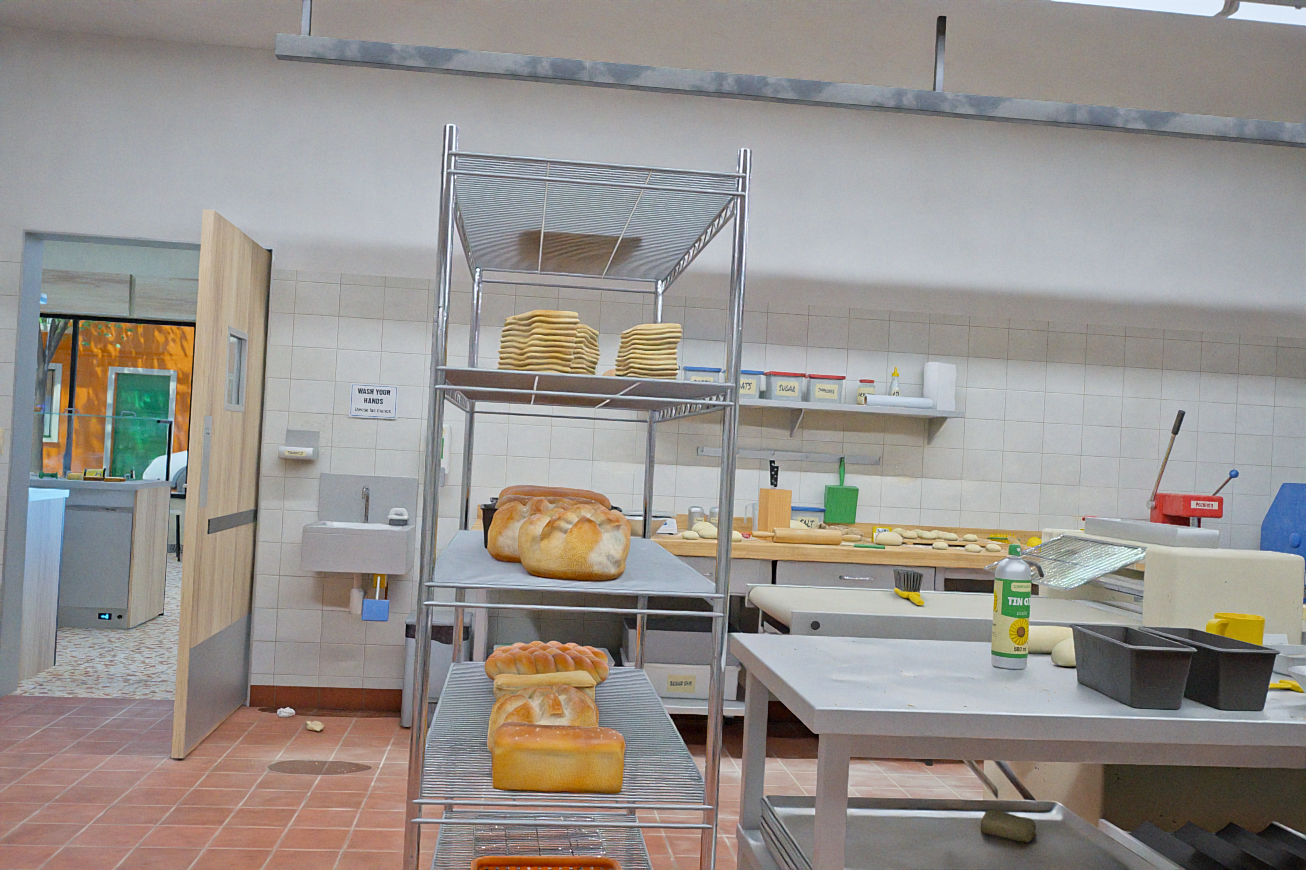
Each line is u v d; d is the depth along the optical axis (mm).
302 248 5354
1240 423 5832
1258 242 5848
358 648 5370
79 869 3258
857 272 5629
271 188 5341
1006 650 2138
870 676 1994
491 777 1984
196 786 4077
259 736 4799
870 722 1728
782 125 5594
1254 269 5844
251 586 5360
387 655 5383
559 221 2358
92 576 7107
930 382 5543
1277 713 1857
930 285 5667
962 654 2288
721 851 3690
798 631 2632
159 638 6931
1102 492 5753
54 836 3508
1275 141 4658
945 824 2203
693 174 1882
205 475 4472
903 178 5656
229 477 4847
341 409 5368
